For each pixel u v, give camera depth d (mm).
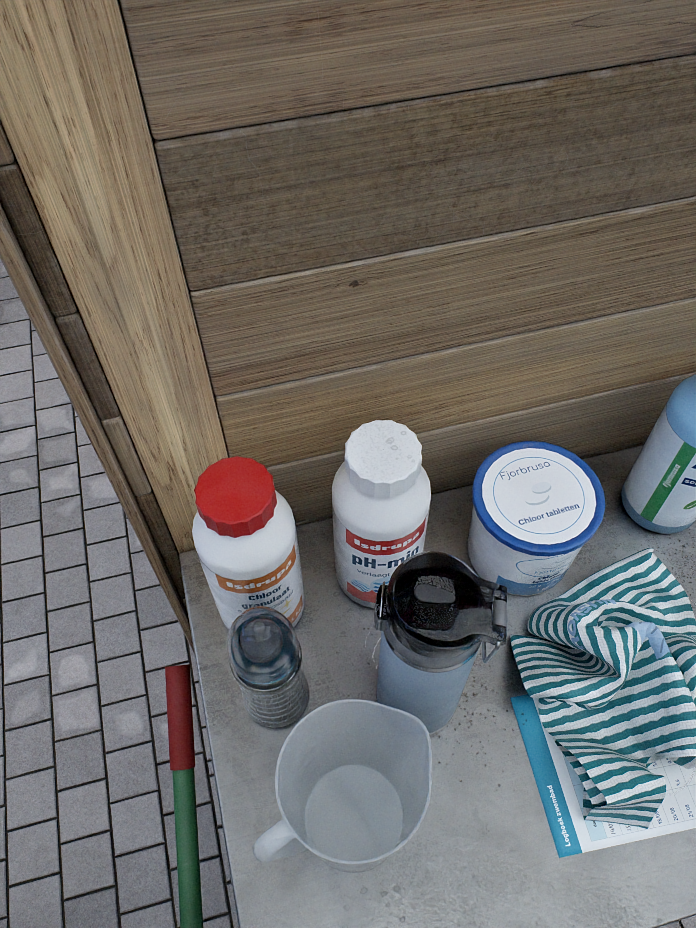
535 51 495
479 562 838
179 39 433
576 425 887
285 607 769
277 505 684
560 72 512
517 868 703
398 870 703
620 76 526
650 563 812
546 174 579
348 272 607
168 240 540
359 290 626
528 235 625
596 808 700
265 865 706
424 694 643
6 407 2112
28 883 1485
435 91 500
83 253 531
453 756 757
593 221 631
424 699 654
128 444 709
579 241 645
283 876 701
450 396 777
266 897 692
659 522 866
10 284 2372
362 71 476
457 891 693
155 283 568
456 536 889
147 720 1650
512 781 744
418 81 491
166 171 497
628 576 820
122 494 748
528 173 574
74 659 1724
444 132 526
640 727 736
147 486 770
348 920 682
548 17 479
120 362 623
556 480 788
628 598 835
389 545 715
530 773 747
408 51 473
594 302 715
